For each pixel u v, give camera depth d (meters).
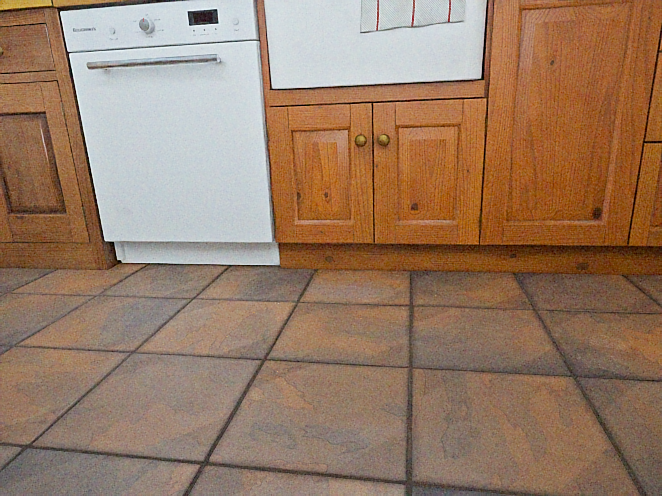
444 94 1.274
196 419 0.820
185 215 1.513
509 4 1.185
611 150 1.255
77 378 0.964
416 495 0.642
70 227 1.603
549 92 1.232
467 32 1.202
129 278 1.541
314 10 1.246
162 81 1.394
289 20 1.264
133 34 1.362
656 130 1.215
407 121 1.312
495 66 1.233
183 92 1.393
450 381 0.900
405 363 0.968
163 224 1.537
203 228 1.517
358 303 1.274
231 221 1.493
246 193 1.456
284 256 1.559
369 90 1.303
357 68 1.274
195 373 0.964
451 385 0.887
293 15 1.259
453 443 0.737
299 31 1.269
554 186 1.300
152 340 1.113
